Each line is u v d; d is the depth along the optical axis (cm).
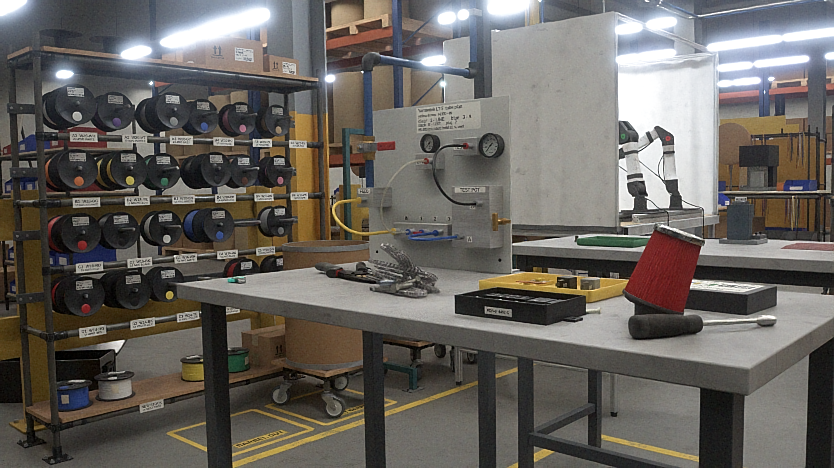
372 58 184.7
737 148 916.9
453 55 370.0
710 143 421.0
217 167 339.6
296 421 330.8
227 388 161.3
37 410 296.2
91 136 290.6
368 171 186.2
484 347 102.7
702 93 423.8
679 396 357.3
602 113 320.9
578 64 325.9
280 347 368.5
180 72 319.8
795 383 374.4
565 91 331.5
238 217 402.9
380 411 197.0
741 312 109.3
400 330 113.6
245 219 377.0
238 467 276.4
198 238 345.8
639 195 357.5
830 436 120.3
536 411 339.1
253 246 413.0
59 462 282.1
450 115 174.7
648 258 101.6
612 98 316.8
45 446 300.7
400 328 113.6
